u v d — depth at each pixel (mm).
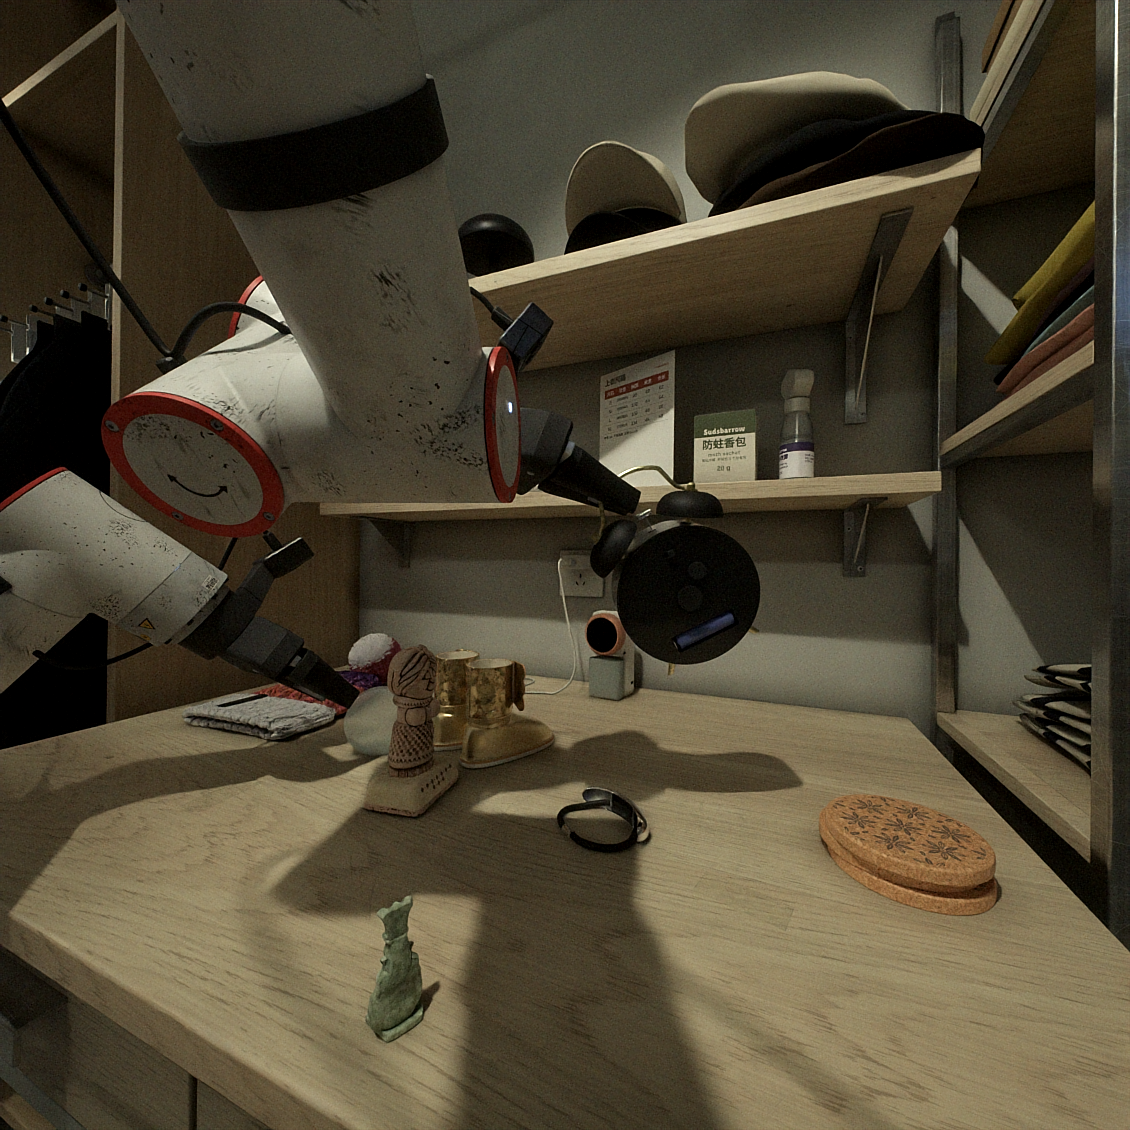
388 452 220
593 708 718
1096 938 283
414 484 234
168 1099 282
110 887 317
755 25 781
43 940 277
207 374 223
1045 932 287
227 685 830
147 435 217
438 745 549
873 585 711
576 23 903
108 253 995
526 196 941
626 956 266
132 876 328
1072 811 391
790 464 660
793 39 759
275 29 115
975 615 664
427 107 145
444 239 172
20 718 629
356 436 219
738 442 677
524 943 274
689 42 822
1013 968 261
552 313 717
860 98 508
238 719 580
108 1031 307
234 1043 216
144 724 627
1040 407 421
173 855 352
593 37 890
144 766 501
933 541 672
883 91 504
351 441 221
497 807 426
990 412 510
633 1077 204
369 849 362
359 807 423
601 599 875
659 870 341
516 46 953
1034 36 437
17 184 873
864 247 560
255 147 129
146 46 122
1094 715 345
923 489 548
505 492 245
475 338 210
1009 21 554
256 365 229
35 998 326
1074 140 557
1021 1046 219
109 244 996
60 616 358
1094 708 345
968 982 252
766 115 541
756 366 776
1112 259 332
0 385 683
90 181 967
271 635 426
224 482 232
